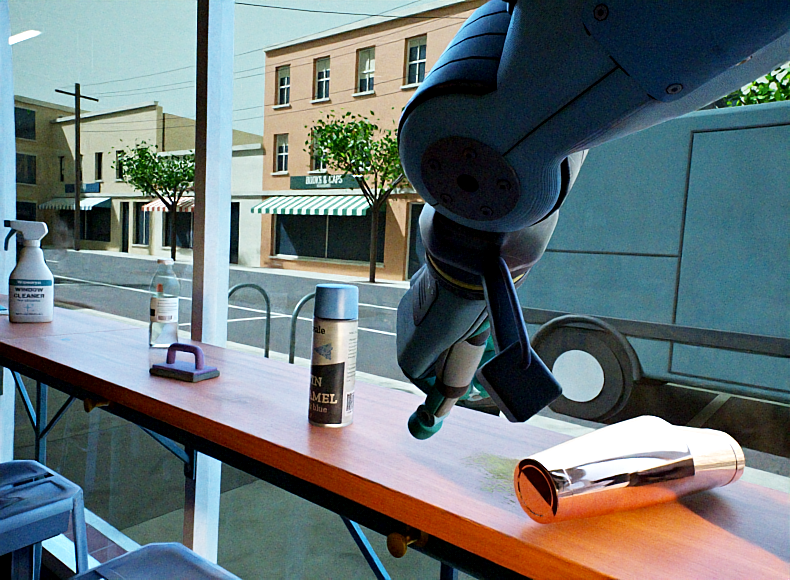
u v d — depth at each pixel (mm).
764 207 3936
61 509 1242
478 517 576
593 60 168
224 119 1484
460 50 219
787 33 148
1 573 2284
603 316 4597
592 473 553
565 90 180
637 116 178
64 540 2144
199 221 1479
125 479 3145
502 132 201
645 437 599
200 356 1064
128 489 3027
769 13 141
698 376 4200
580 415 4725
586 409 4694
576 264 4730
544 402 216
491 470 697
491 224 240
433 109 210
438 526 593
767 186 3924
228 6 1467
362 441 773
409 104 222
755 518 617
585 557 514
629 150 4458
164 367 1074
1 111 2326
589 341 4661
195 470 1515
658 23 152
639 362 4451
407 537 641
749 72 165
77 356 1207
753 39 147
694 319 4210
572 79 176
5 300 2028
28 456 3408
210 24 1432
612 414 4582
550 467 546
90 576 1006
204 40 1440
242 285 5662
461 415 917
